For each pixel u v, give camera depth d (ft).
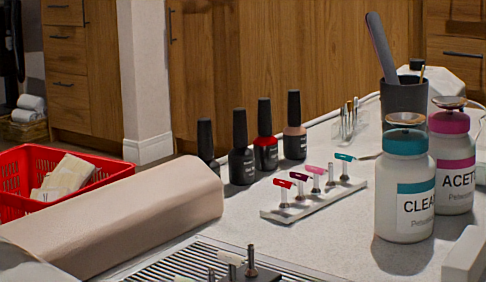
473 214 2.546
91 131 13.410
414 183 2.284
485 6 8.642
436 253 2.266
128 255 2.314
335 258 2.282
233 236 2.487
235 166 2.940
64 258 2.114
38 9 16.103
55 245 2.110
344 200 2.755
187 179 2.570
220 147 12.684
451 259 2.001
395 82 3.293
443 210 2.532
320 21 10.077
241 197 2.840
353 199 2.760
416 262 2.216
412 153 2.289
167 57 12.901
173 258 2.351
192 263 2.305
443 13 9.035
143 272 2.260
